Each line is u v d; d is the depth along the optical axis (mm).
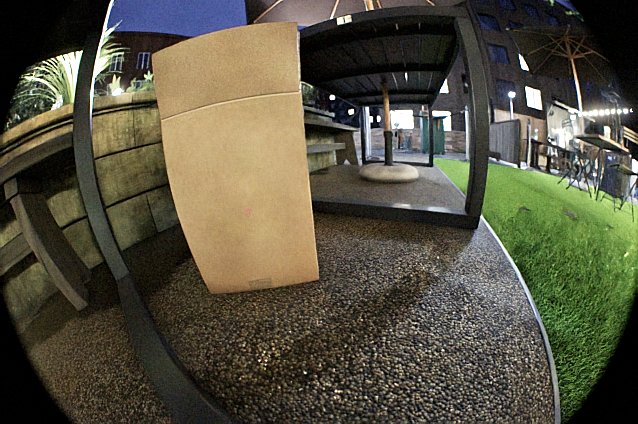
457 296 257
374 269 377
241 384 156
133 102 415
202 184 252
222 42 163
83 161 162
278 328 253
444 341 185
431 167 1763
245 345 218
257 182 272
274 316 277
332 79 966
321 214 709
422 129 3966
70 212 248
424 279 321
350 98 1461
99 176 363
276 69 211
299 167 279
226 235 288
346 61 746
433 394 118
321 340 230
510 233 409
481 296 237
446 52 493
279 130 254
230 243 294
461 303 240
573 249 201
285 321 267
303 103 1791
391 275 351
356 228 572
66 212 230
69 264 176
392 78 964
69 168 226
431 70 690
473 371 123
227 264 306
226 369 174
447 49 465
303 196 296
